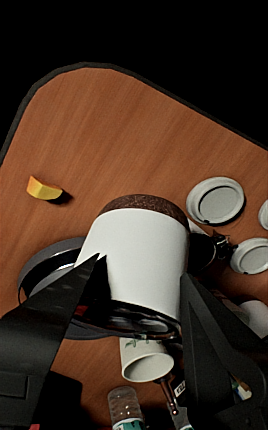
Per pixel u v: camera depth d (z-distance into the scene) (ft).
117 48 2.802
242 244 1.361
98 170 1.026
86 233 1.155
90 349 1.553
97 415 1.950
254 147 1.114
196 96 3.216
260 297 1.640
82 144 0.964
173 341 1.501
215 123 1.027
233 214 1.206
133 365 1.373
